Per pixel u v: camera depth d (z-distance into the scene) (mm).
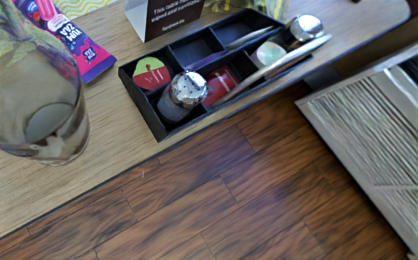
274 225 971
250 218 976
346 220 983
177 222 966
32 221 279
